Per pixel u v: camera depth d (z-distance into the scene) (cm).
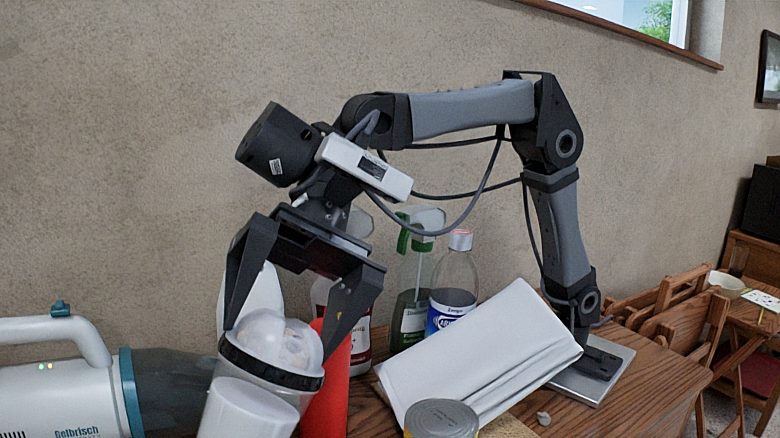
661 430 67.2
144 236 61.7
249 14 61.7
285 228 45.1
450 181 86.8
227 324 39.7
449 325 60.2
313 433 50.2
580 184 107.4
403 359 58.5
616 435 56.3
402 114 50.1
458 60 81.2
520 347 54.7
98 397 41.3
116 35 53.6
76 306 58.5
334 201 46.9
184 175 62.7
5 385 37.8
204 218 65.6
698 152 139.0
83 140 54.6
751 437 153.6
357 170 41.8
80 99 53.2
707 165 145.2
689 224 147.4
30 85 49.5
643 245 131.8
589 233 114.4
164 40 56.9
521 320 57.7
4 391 37.3
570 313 68.4
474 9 80.2
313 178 44.5
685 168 136.0
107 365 44.1
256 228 40.1
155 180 60.8
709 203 153.5
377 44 72.7
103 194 57.5
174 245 64.2
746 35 144.7
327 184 47.6
